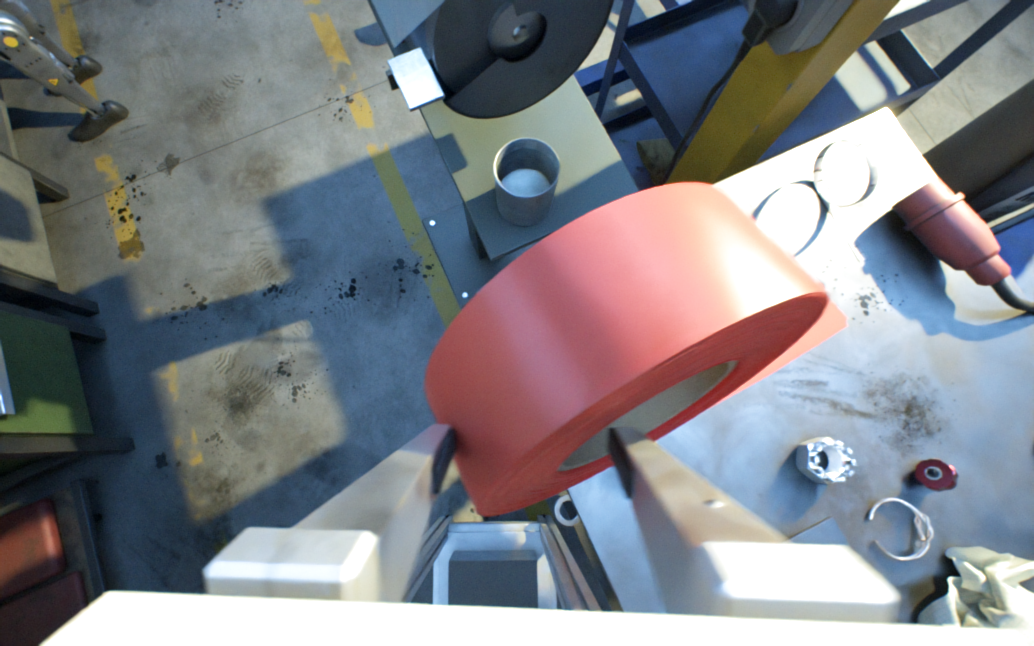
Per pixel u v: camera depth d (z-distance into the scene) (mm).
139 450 1384
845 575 66
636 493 120
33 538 1201
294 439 1383
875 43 1097
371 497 100
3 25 1262
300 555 72
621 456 132
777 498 523
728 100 633
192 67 1686
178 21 1733
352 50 1690
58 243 1540
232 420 1399
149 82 1675
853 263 583
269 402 1409
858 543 511
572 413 117
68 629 57
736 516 90
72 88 1475
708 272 122
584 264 127
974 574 478
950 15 1677
